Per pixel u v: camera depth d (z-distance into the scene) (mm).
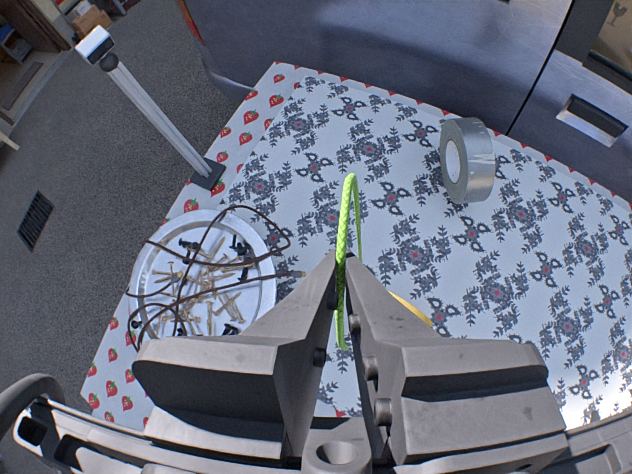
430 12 504
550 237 492
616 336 413
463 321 477
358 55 701
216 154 647
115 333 556
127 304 571
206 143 1748
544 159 541
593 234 478
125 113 1979
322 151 608
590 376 404
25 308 1620
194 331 426
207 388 51
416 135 592
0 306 1669
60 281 1630
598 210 489
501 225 514
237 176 618
